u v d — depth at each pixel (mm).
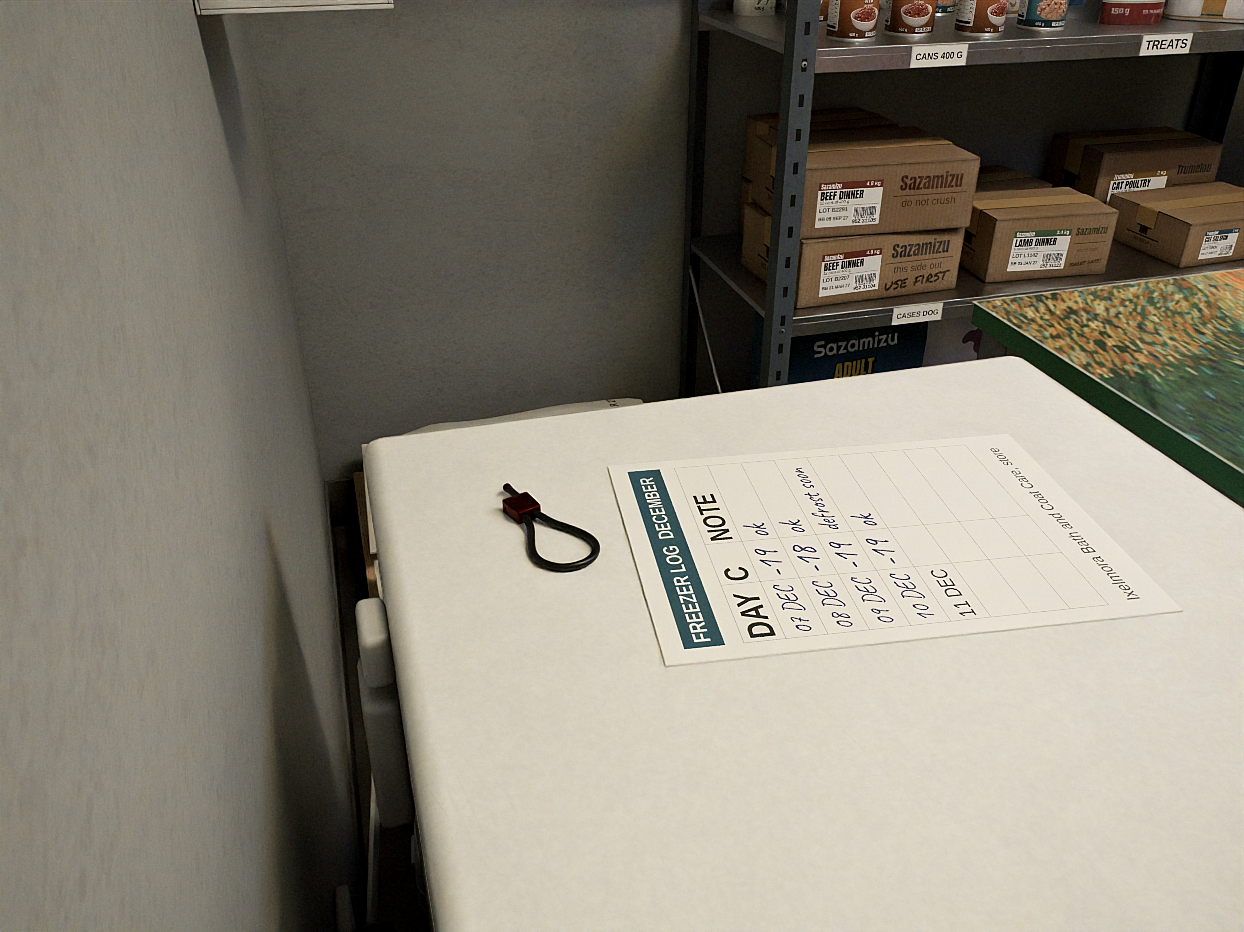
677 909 429
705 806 475
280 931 554
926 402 822
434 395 2140
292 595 948
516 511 669
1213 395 1000
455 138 1906
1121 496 703
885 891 436
